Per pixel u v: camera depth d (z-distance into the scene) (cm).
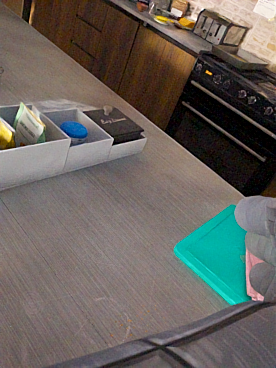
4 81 90.6
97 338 43.8
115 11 275.8
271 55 255.2
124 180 73.8
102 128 75.6
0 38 113.8
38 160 60.3
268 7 248.0
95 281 50.6
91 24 306.7
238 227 73.0
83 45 313.0
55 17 332.2
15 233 52.4
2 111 64.1
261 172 217.3
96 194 66.7
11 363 38.1
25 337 40.8
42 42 125.1
